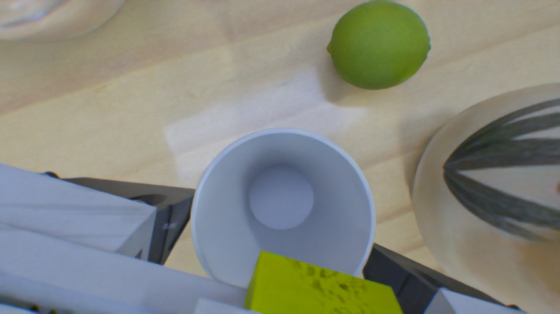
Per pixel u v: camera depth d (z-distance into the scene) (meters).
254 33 0.232
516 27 0.237
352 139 0.230
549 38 0.237
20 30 0.160
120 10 0.231
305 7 0.234
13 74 0.227
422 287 0.089
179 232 0.116
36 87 0.227
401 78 0.192
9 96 0.227
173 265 0.224
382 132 0.231
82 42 0.229
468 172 0.152
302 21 0.233
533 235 0.120
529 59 0.236
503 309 0.082
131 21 0.231
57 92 0.227
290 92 0.231
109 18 0.208
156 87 0.229
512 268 0.132
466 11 0.236
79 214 0.064
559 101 0.132
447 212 0.163
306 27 0.233
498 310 0.081
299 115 0.230
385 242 0.228
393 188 0.230
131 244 0.065
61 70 0.228
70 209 0.065
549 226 0.114
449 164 0.167
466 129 0.168
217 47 0.231
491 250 0.139
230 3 0.233
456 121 0.186
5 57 0.228
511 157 0.133
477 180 0.145
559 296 0.118
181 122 0.228
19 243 0.051
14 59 0.228
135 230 0.065
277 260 0.054
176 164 0.227
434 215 0.175
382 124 0.231
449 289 0.092
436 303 0.082
